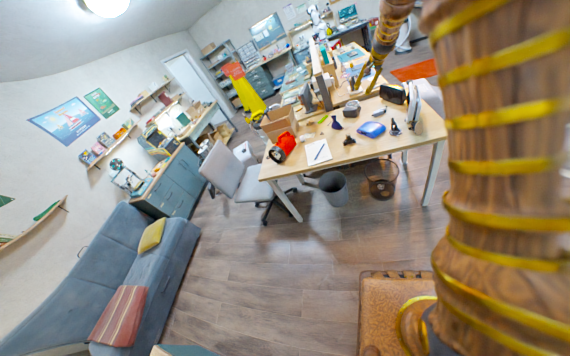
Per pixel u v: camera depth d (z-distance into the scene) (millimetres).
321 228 1484
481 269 168
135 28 2057
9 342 1063
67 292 1265
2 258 1157
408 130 834
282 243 1566
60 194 1499
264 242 1665
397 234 1144
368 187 1518
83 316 1301
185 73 4178
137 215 2059
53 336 1164
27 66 1313
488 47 134
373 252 1151
